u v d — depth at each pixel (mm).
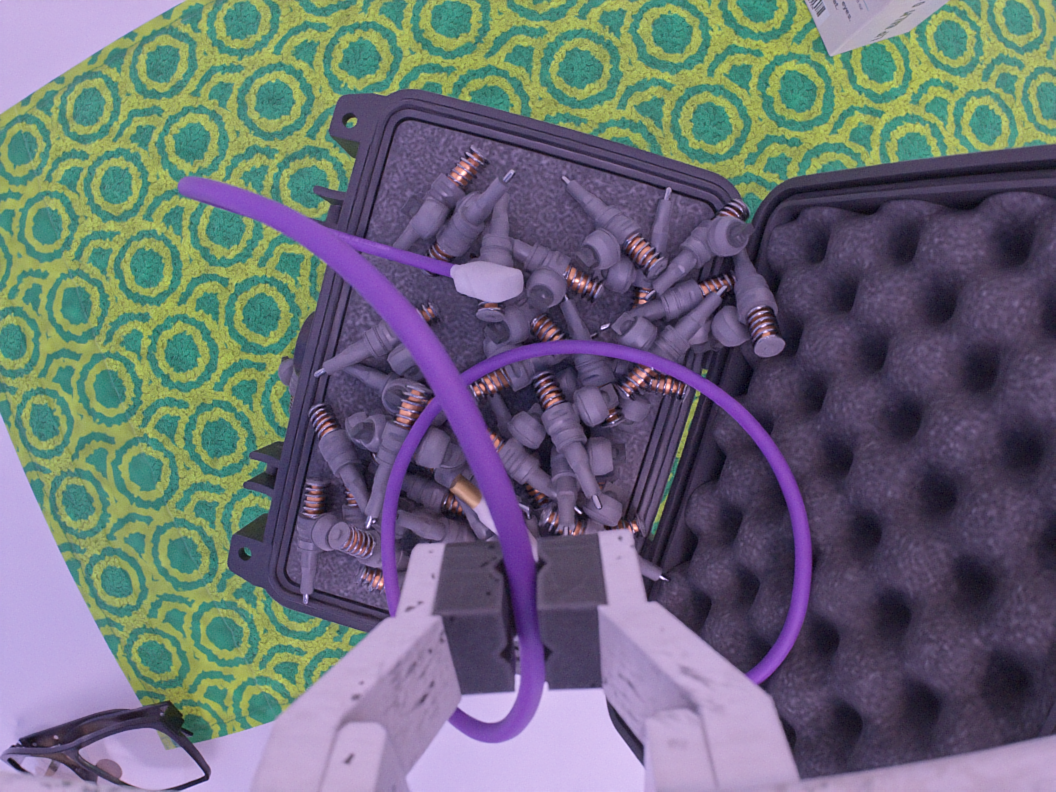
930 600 126
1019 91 267
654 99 274
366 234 217
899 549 132
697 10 268
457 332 218
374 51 274
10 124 281
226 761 324
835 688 141
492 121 206
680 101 274
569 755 317
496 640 81
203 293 289
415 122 210
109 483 302
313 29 273
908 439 145
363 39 274
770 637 163
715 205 210
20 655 321
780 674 155
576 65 273
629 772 318
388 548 179
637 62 272
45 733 320
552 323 203
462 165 201
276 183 283
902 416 150
